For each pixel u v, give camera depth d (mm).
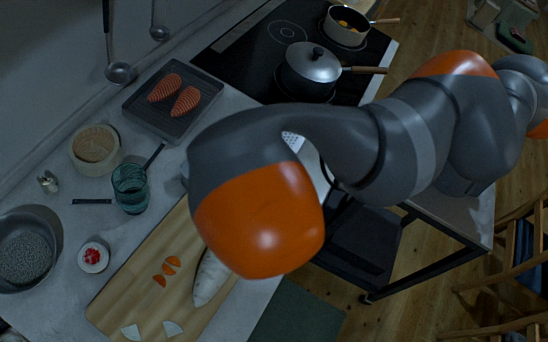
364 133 362
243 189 297
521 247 1539
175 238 703
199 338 631
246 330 663
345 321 1564
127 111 824
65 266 627
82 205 704
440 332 1641
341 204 1598
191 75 965
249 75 1039
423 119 386
